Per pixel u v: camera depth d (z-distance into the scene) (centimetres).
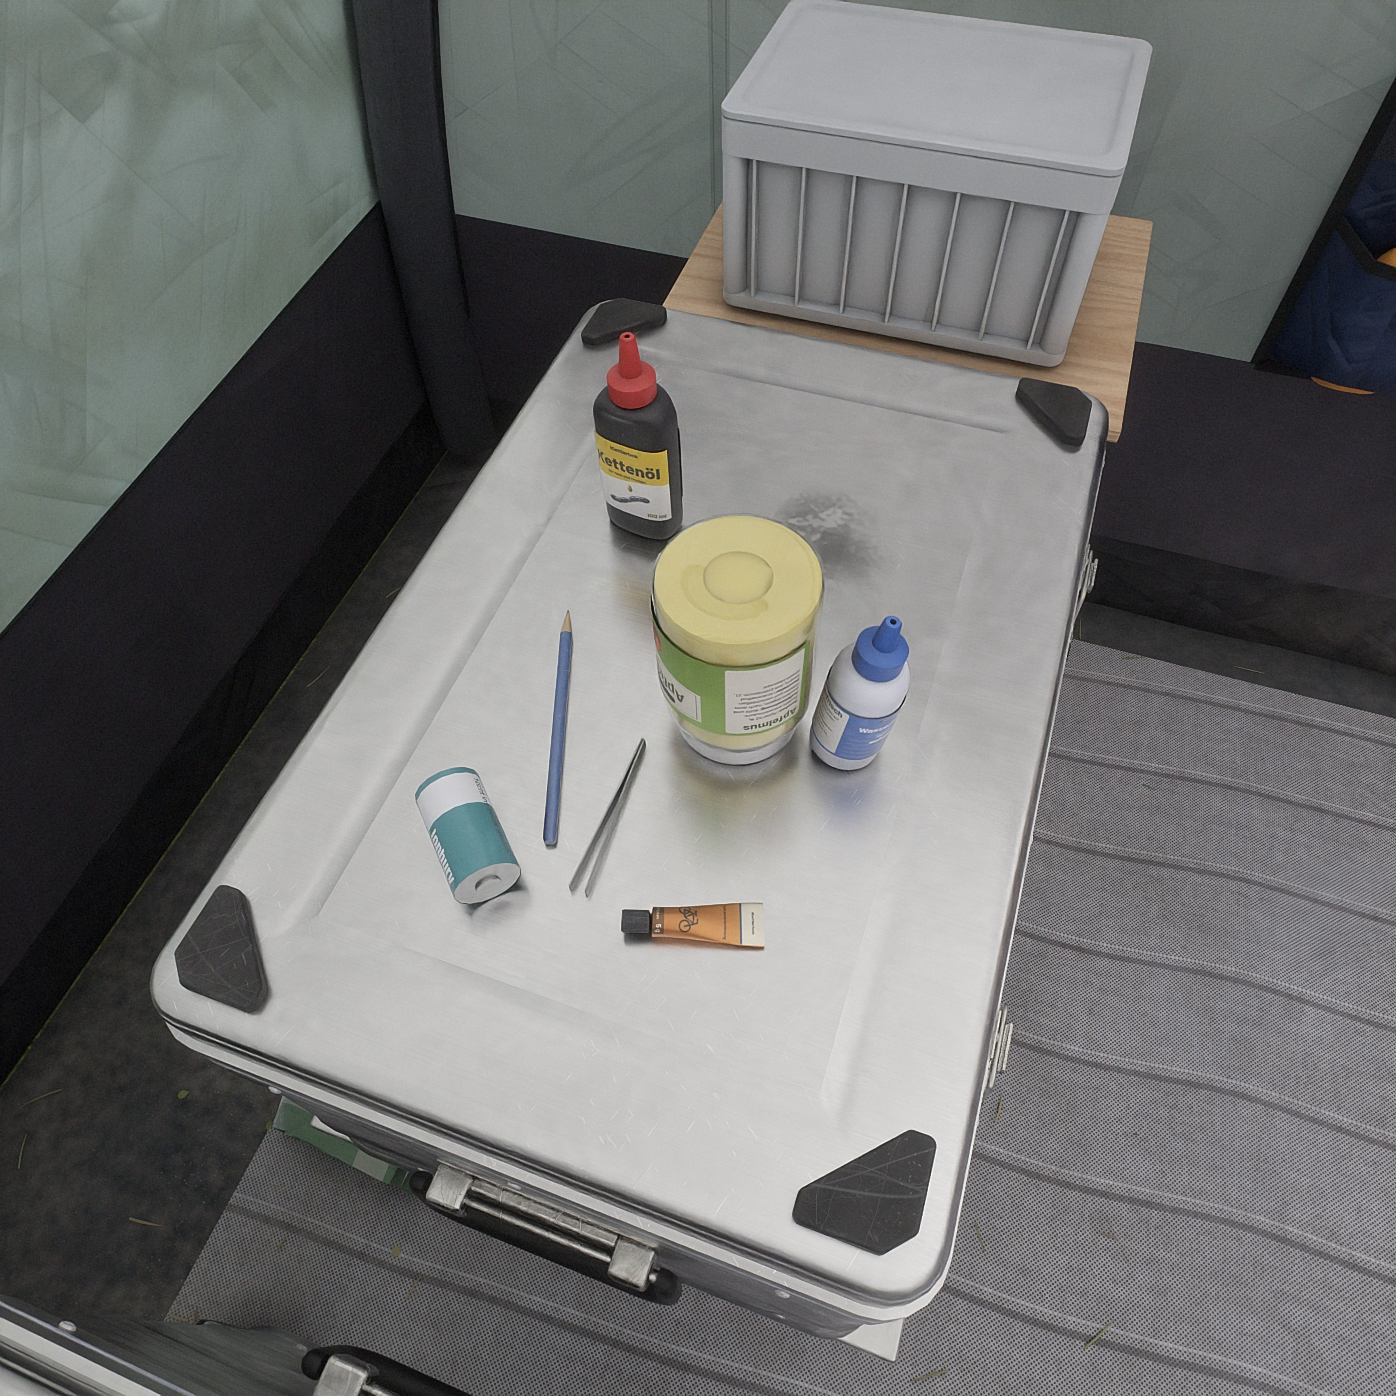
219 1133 112.6
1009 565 60.8
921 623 58.6
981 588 60.1
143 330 100.4
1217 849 128.3
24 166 80.1
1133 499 133.6
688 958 47.9
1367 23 86.1
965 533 62.4
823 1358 99.4
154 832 128.6
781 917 48.9
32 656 101.0
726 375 71.2
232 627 131.5
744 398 69.8
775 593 45.3
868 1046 45.5
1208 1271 102.6
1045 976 119.8
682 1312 101.9
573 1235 61.6
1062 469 65.2
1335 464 119.4
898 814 51.8
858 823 51.6
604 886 50.0
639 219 125.0
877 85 78.3
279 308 121.5
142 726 120.2
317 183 120.8
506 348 150.2
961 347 85.7
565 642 57.7
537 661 57.8
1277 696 140.9
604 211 125.9
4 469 89.5
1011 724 54.6
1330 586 134.3
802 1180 42.4
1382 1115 110.4
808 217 82.1
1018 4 93.6
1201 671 143.5
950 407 68.9
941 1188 42.2
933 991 46.7
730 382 70.8
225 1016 46.9
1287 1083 112.5
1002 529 62.5
